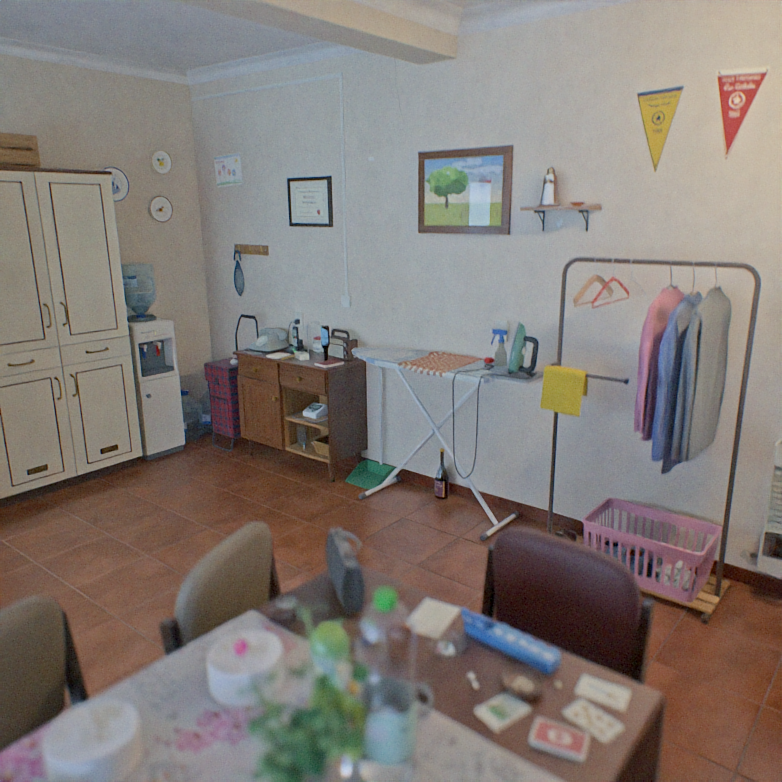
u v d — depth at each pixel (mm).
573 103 3210
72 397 4184
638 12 2958
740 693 2464
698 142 2912
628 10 2981
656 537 3397
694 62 2862
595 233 3271
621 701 1343
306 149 4337
